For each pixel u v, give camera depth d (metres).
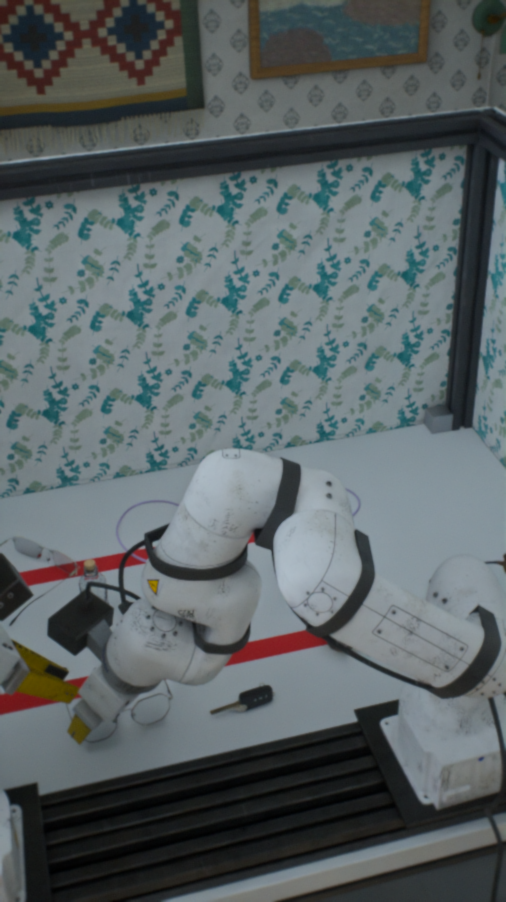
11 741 1.360
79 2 2.418
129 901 1.151
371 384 1.873
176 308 1.693
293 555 0.975
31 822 1.203
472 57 2.750
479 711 1.192
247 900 1.185
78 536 1.706
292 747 1.291
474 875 1.741
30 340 1.657
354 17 2.599
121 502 1.779
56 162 1.504
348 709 1.388
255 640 1.498
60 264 1.603
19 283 1.602
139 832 1.194
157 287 1.665
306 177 1.631
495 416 1.831
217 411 1.819
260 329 1.754
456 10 2.672
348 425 1.908
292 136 1.561
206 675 1.153
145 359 1.728
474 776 1.186
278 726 1.368
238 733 1.360
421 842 1.219
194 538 1.049
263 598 1.571
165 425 1.806
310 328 1.778
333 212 1.675
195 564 1.062
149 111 2.598
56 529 1.723
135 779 1.255
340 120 2.749
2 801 1.137
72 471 1.807
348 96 2.720
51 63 2.474
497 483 1.791
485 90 2.808
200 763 1.272
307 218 1.669
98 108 2.555
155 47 2.519
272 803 1.221
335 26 2.599
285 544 0.994
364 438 1.917
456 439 1.905
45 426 1.747
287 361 1.801
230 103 2.652
